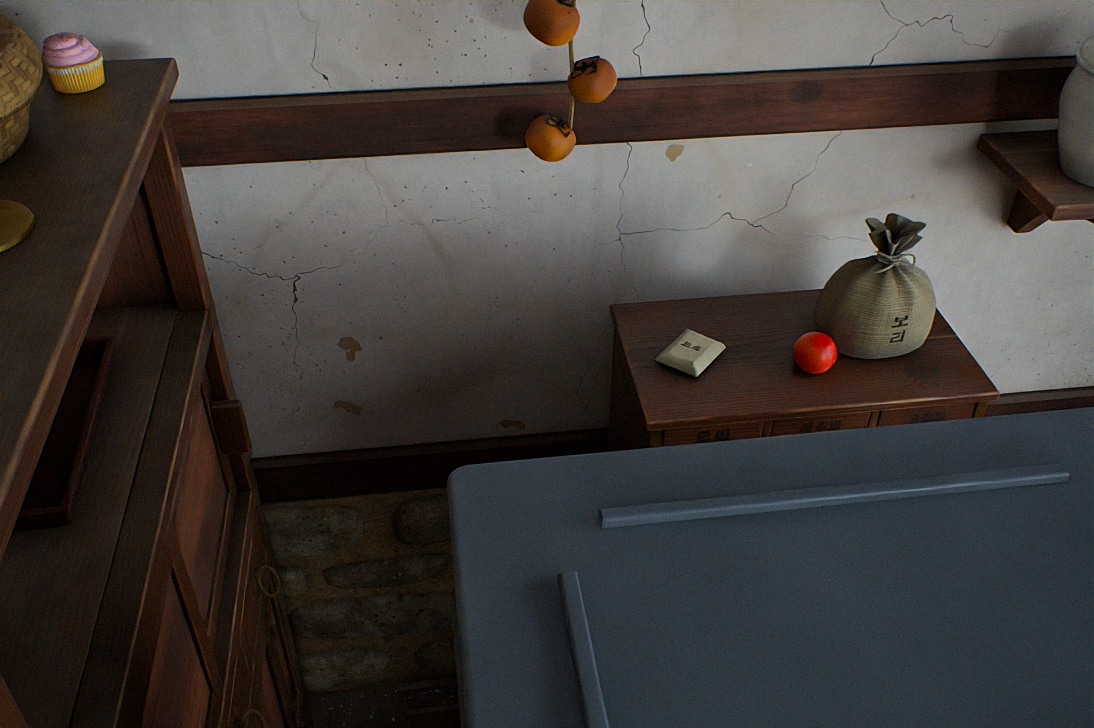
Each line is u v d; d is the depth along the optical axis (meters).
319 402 1.664
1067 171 1.410
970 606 0.771
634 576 0.792
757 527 0.832
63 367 0.773
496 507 0.848
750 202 1.541
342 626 1.965
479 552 0.810
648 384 1.372
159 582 1.043
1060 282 1.717
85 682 0.914
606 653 0.736
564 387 1.713
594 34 1.352
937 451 0.904
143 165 1.038
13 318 0.800
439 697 2.096
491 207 1.488
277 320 1.558
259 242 1.473
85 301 0.834
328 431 1.703
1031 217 1.557
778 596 0.777
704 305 1.517
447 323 1.602
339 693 2.103
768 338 1.454
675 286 1.617
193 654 1.188
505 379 1.686
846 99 1.441
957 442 0.913
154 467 1.129
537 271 1.566
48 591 0.994
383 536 1.852
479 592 0.779
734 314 1.500
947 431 0.925
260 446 1.704
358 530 1.827
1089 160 1.364
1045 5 1.411
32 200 0.945
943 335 1.462
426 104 1.364
